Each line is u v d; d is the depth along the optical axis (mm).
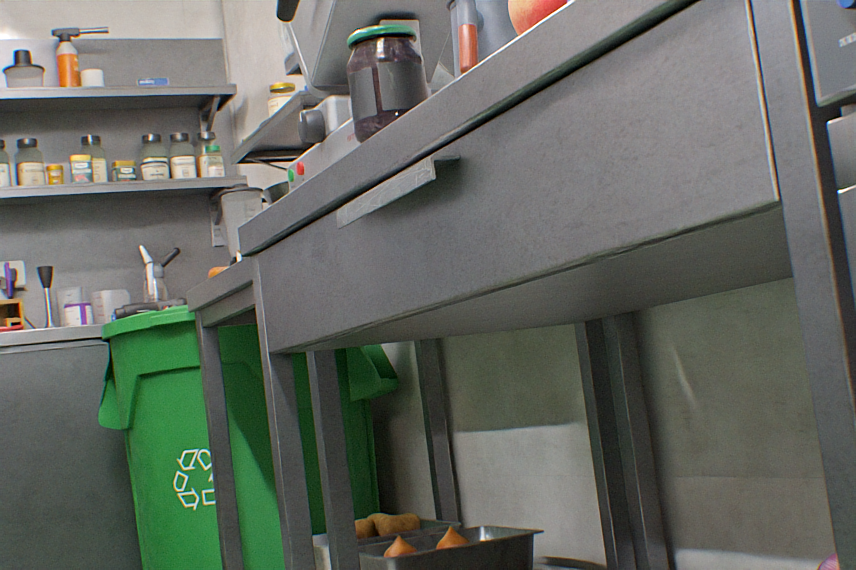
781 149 873
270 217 1928
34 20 4465
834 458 848
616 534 2361
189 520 3100
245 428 3088
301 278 1853
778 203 895
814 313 855
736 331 2071
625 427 2290
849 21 786
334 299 1729
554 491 2673
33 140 4304
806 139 849
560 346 2603
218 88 4414
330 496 2163
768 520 2033
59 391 3650
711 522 2174
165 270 4520
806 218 855
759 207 905
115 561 3646
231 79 4682
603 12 1041
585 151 1106
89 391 3682
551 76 1137
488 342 2904
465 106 1288
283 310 1945
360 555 2391
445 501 3084
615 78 1054
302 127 1851
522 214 1220
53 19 4491
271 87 3608
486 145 1279
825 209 841
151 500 3179
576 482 2586
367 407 3372
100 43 4541
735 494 2107
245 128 4565
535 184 1192
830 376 845
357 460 3263
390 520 2742
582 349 2408
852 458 832
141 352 3151
